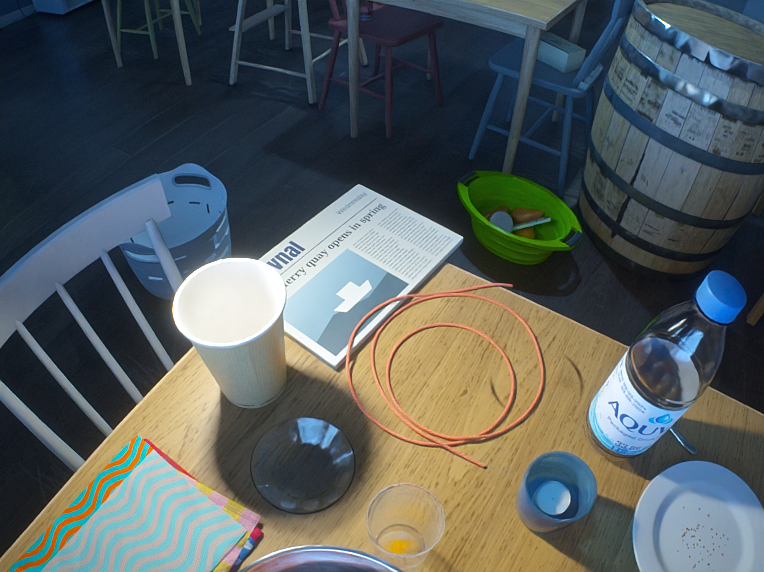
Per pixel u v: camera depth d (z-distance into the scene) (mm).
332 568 447
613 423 507
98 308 1618
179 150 2207
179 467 533
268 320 598
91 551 456
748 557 459
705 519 497
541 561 486
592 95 2022
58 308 1611
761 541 465
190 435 568
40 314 1591
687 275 1731
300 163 2137
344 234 770
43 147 2279
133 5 3734
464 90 2599
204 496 510
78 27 3486
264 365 533
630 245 1713
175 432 570
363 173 2099
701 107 1252
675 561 468
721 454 556
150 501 501
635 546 473
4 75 2965
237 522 495
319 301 687
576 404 608
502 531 508
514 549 495
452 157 2190
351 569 444
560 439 578
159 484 515
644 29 1307
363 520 515
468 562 487
